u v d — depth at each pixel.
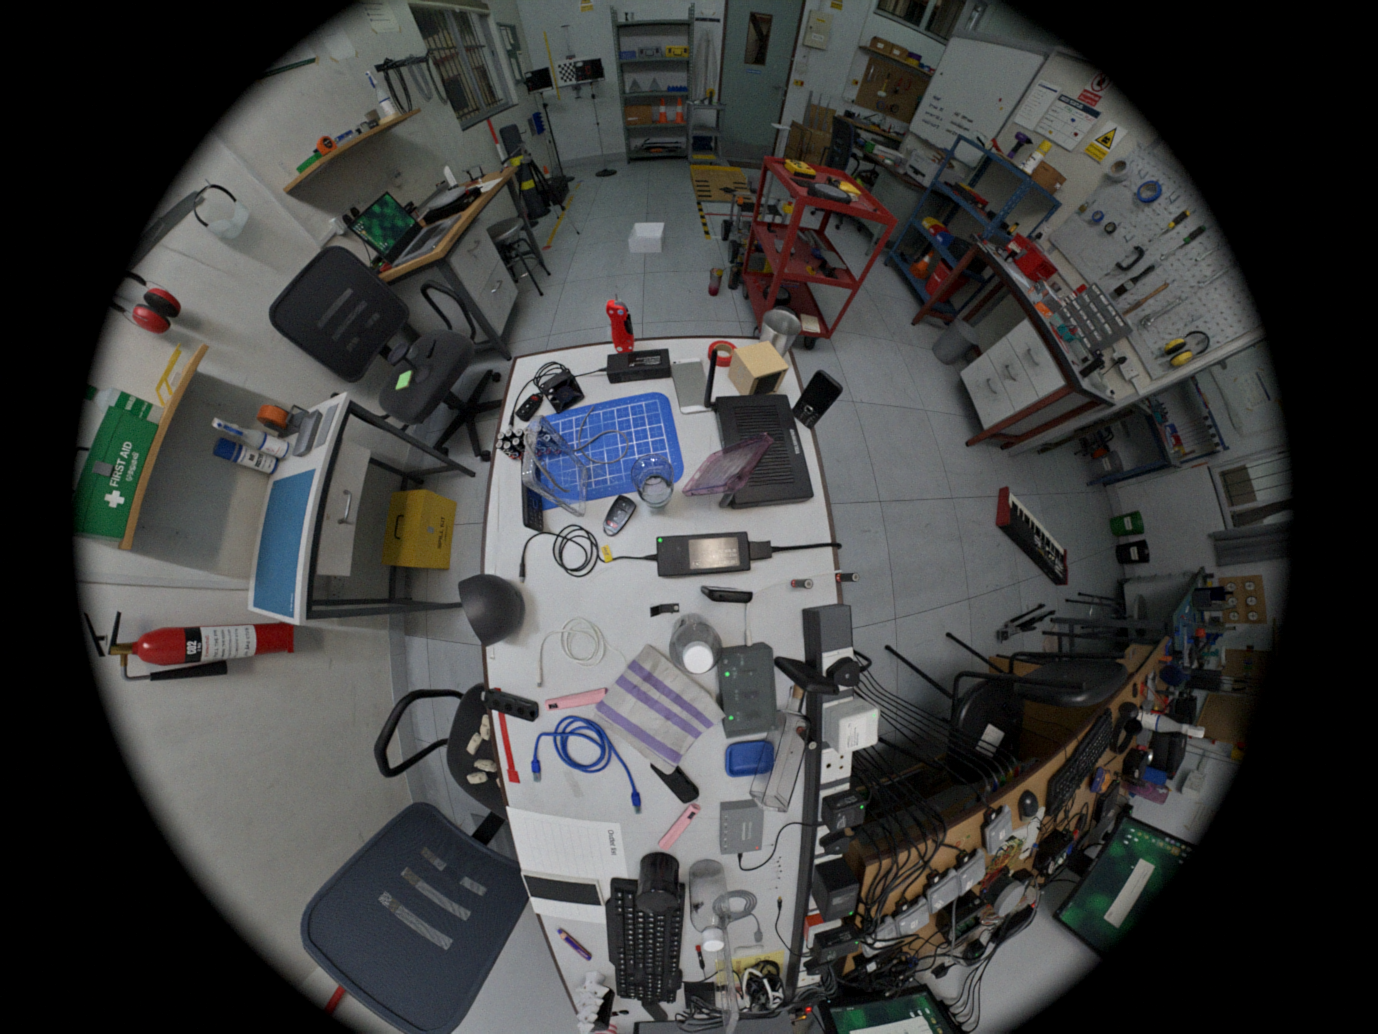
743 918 0.252
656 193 1.978
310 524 0.429
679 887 0.266
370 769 0.634
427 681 1.004
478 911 0.266
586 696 0.345
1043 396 0.776
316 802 0.362
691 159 1.967
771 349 0.412
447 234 0.695
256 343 0.344
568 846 0.291
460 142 0.853
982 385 1.121
